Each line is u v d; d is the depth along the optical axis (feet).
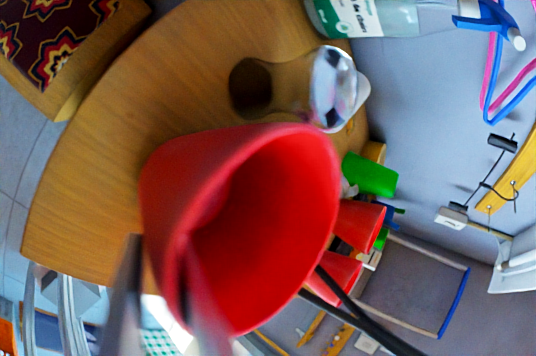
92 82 1.529
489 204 1.060
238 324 0.275
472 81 0.591
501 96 0.433
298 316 3.296
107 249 0.349
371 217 1.078
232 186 0.544
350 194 0.982
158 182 0.225
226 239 0.482
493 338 1.069
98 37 0.987
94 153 0.295
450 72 0.659
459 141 0.955
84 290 1.668
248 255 0.440
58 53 0.767
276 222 0.465
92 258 0.321
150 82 0.340
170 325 3.881
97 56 1.053
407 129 1.223
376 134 1.492
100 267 0.338
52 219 0.242
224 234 0.494
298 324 3.207
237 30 0.441
